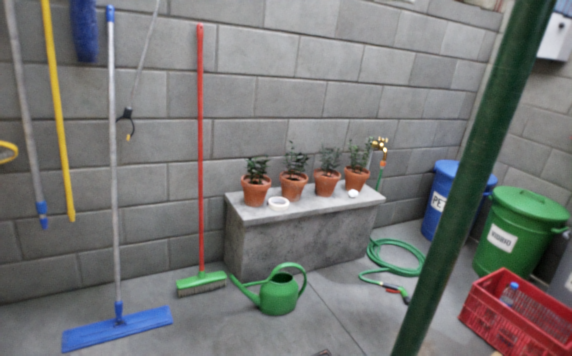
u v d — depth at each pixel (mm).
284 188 1786
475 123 431
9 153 1222
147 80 1404
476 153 432
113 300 1600
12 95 1205
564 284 1766
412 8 1901
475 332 1723
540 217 1843
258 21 1523
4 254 1407
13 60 1128
